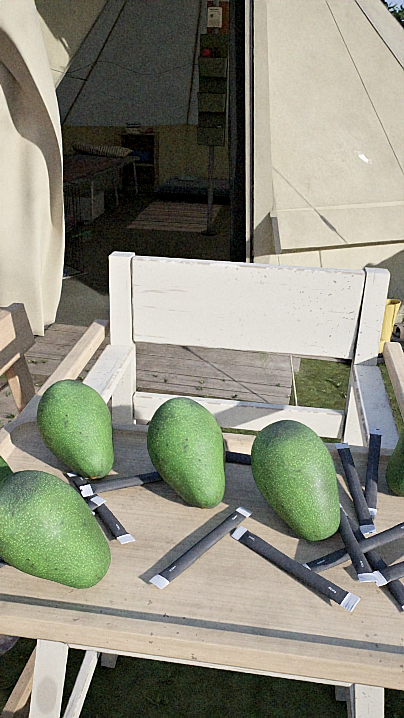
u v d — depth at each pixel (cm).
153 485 54.3
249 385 235.1
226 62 391.4
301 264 258.0
